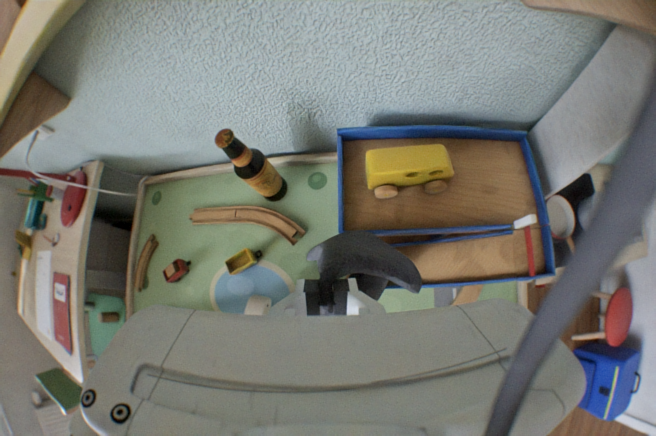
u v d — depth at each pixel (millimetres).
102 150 436
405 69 295
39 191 401
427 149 295
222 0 180
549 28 160
